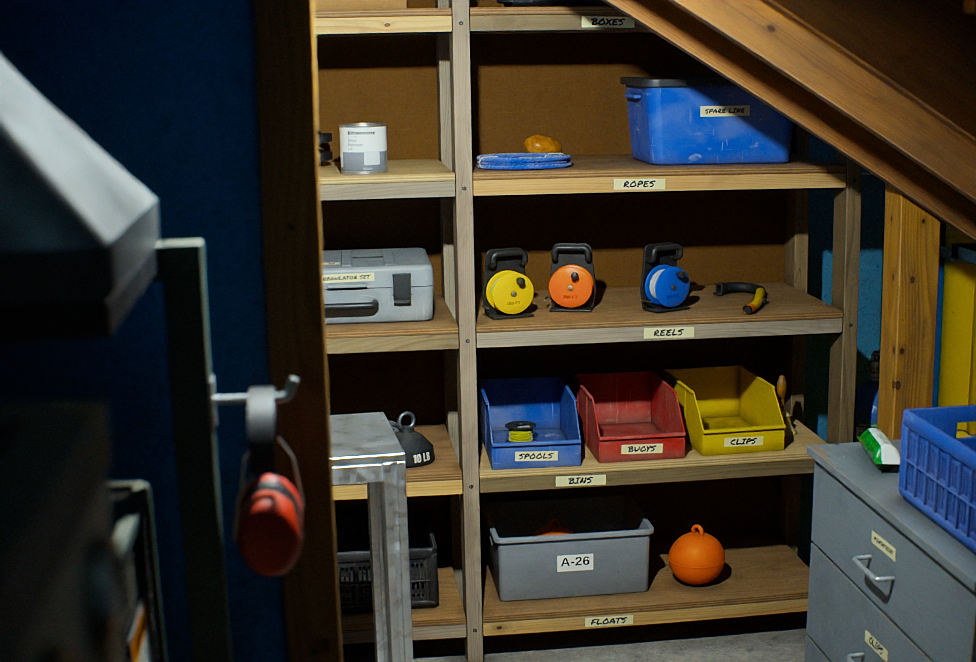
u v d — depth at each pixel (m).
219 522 1.467
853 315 3.376
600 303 3.518
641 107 3.365
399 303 3.297
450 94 3.224
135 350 1.620
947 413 2.410
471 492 3.334
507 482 3.343
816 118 2.656
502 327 3.265
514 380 3.651
